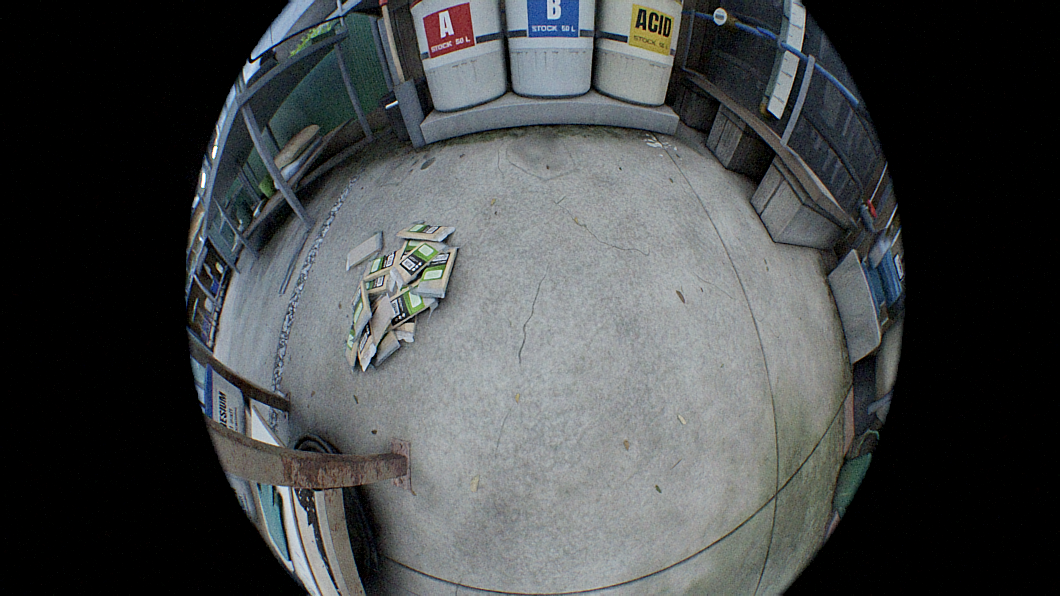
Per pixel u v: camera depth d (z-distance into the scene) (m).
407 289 0.425
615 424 0.325
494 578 0.188
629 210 0.553
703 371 0.352
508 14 0.483
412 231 0.483
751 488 0.211
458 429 0.324
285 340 0.379
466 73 0.609
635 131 0.804
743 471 0.237
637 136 0.779
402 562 0.173
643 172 0.643
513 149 0.715
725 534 0.175
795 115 0.212
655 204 0.567
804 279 0.438
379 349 0.373
